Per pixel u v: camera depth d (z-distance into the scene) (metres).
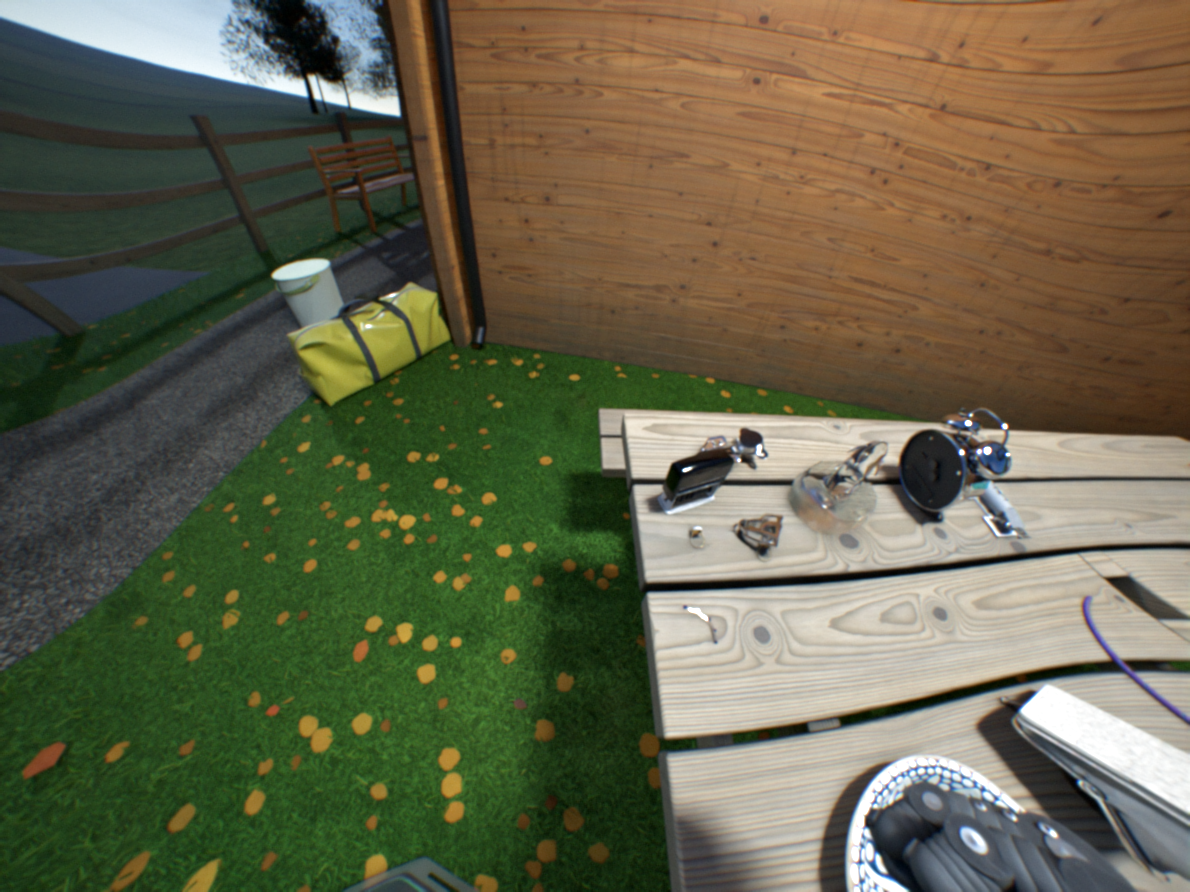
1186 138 0.913
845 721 0.843
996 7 0.798
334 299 2.002
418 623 0.963
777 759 0.259
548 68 1.094
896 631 0.339
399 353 1.704
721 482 0.425
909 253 1.300
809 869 0.206
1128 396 1.475
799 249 1.397
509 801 0.699
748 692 0.297
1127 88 0.861
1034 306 1.301
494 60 1.091
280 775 0.664
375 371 1.642
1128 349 1.326
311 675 0.828
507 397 1.704
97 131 1.883
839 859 0.209
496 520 1.227
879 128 1.035
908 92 0.944
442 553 1.123
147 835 0.578
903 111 0.983
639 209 1.407
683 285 1.610
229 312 2.183
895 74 0.922
